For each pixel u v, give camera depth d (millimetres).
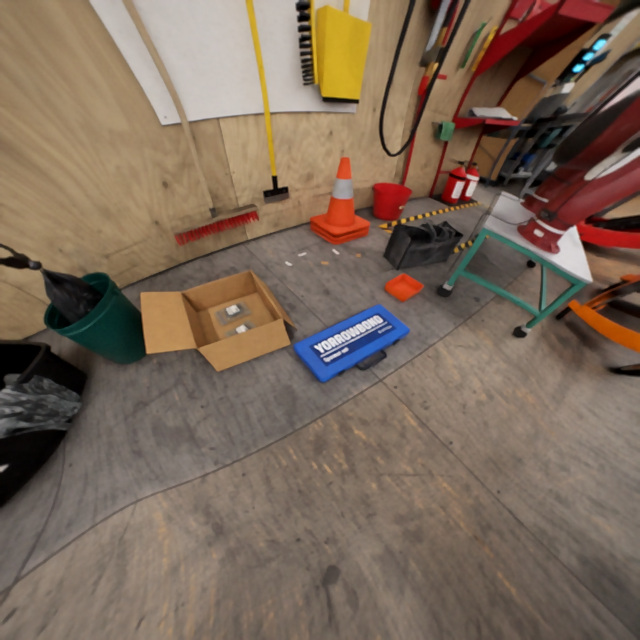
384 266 1190
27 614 409
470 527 456
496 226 672
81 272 870
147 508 490
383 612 382
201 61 535
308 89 710
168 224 984
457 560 421
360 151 1164
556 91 1933
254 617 380
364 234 1368
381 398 754
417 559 421
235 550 436
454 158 1569
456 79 982
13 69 458
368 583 400
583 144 479
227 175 942
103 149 572
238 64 570
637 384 716
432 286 1099
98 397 721
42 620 403
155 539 446
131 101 530
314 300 1035
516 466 550
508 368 805
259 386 784
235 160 895
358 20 608
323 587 397
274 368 828
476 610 390
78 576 422
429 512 494
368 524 487
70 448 580
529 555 432
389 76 746
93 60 478
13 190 546
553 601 406
